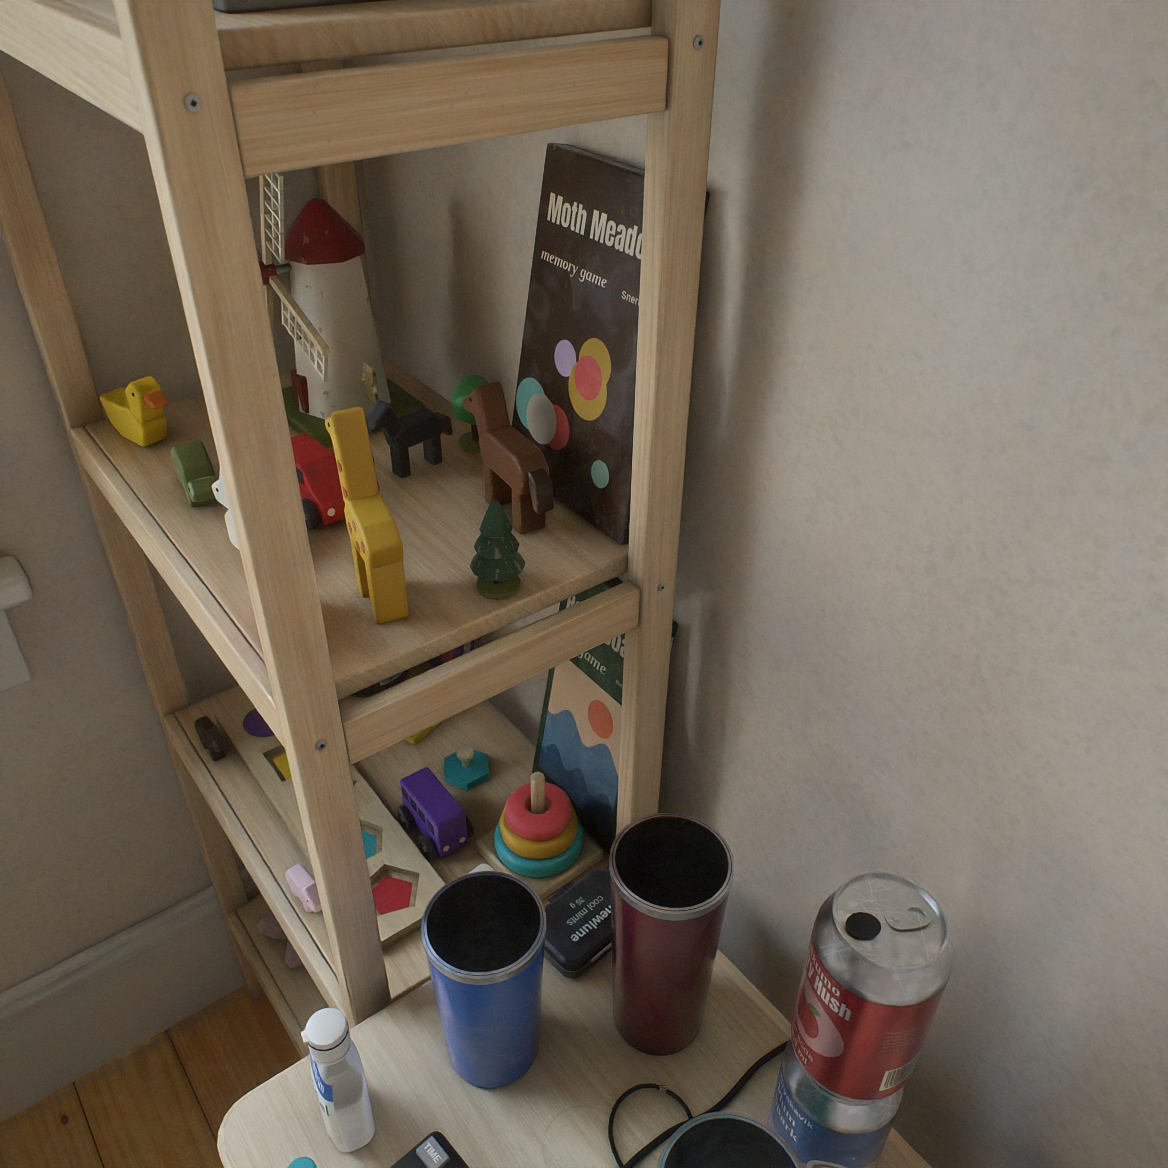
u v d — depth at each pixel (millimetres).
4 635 908
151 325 874
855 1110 540
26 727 984
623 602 679
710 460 672
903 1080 523
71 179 785
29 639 943
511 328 814
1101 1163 609
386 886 845
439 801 867
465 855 878
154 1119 1194
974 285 472
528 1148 634
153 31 355
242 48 393
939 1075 708
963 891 623
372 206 934
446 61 430
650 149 527
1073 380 450
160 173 384
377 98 417
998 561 516
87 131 776
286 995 1117
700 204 547
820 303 550
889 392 534
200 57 367
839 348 550
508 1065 649
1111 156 404
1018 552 505
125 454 790
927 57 452
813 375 572
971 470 510
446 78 430
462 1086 665
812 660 660
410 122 430
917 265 493
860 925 486
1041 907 576
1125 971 543
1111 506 457
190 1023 1291
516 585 649
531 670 654
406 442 749
